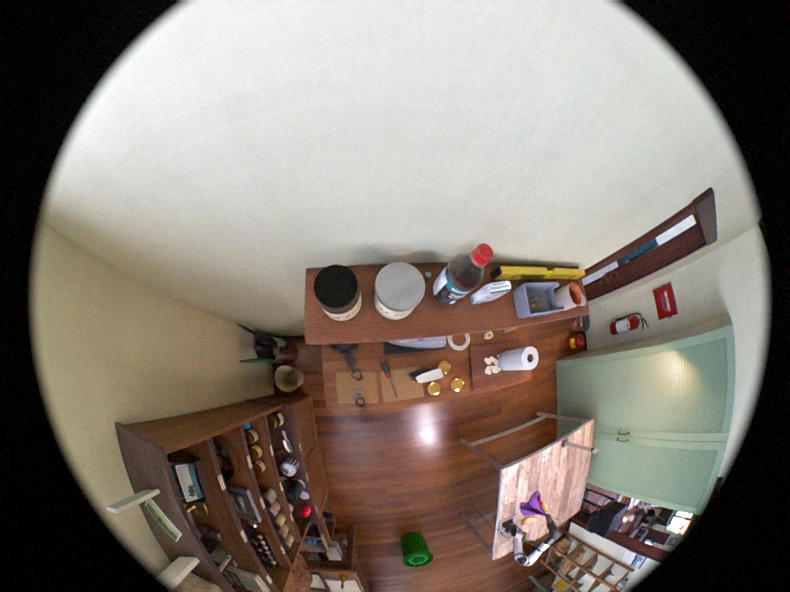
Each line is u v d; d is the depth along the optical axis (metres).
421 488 1.612
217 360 0.917
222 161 0.192
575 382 1.762
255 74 0.100
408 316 0.573
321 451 1.622
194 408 0.620
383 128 0.214
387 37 0.096
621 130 0.137
